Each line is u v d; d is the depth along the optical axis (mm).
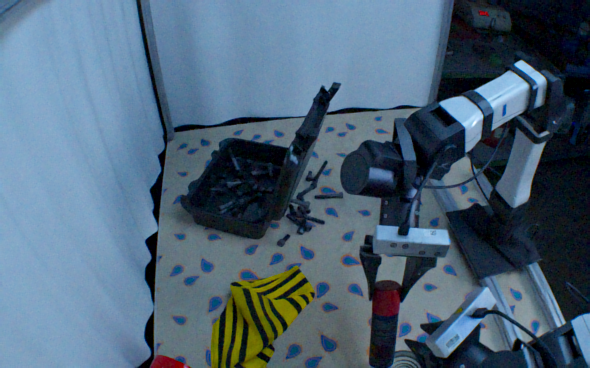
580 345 319
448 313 741
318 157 1095
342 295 785
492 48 1566
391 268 829
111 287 589
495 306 716
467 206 955
